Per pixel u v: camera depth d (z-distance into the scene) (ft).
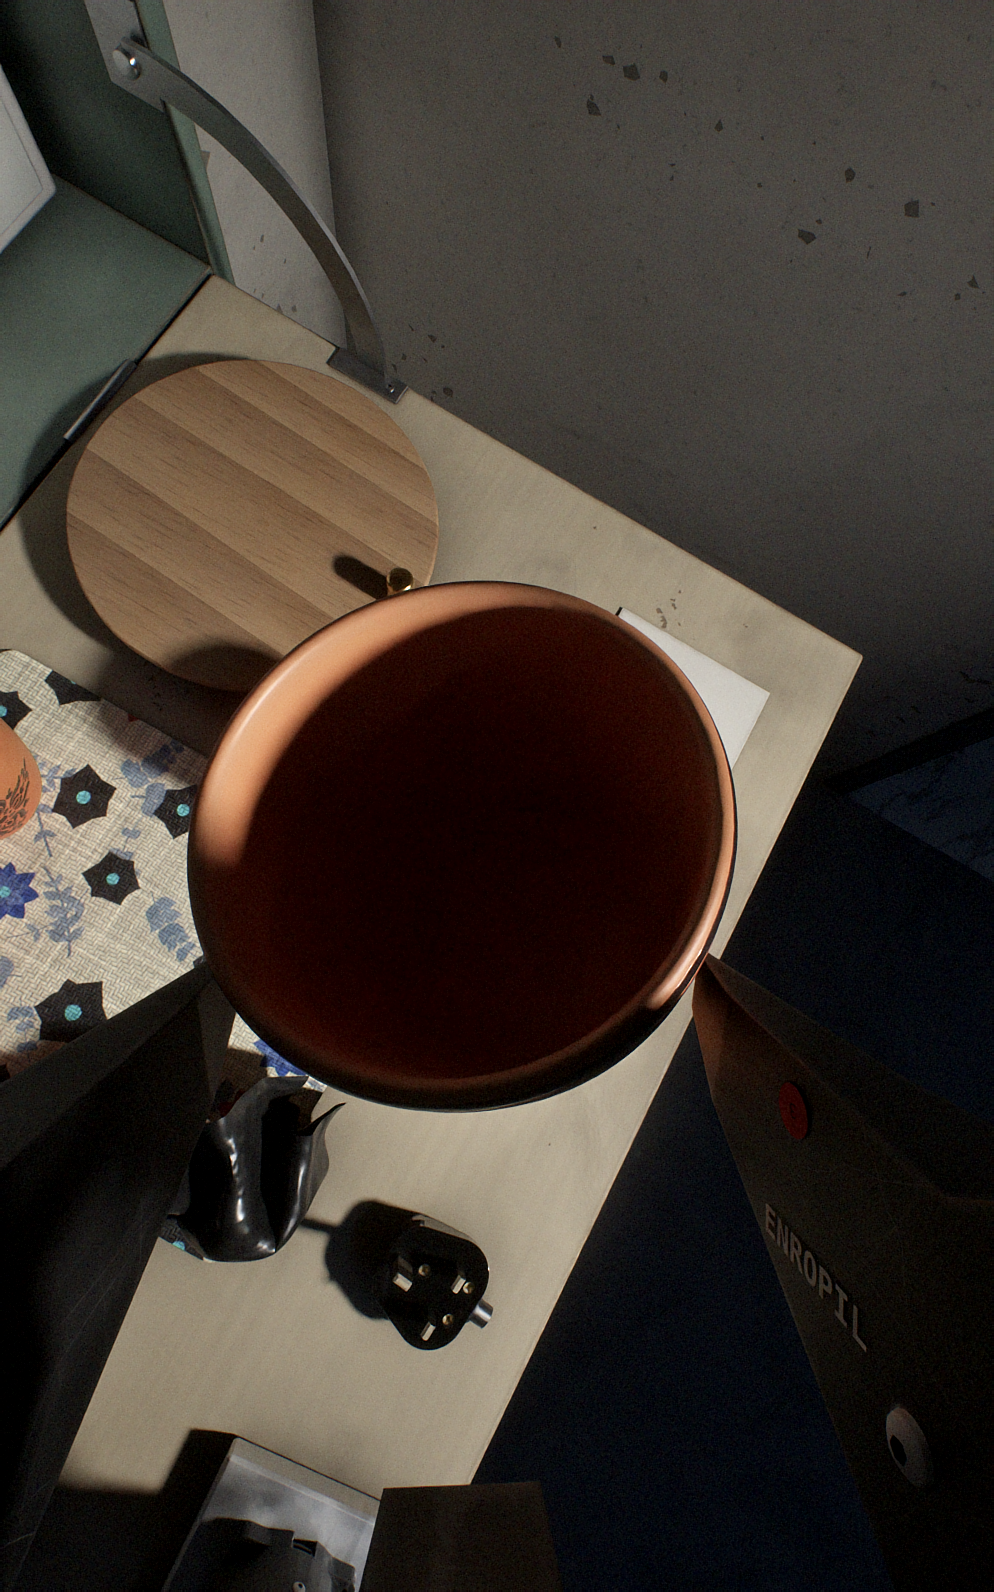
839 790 4.545
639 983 0.541
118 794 1.343
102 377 1.486
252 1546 1.109
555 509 1.566
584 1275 3.922
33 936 1.285
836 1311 0.286
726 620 1.573
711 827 0.331
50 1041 1.260
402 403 1.562
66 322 1.496
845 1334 0.283
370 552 1.407
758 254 2.099
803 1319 0.310
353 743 0.460
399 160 2.384
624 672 0.391
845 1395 0.284
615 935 0.583
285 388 1.442
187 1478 1.187
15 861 1.301
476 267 2.591
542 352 2.771
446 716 0.488
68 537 1.338
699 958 0.316
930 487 2.469
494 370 2.966
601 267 2.364
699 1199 4.065
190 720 1.392
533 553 1.542
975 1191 0.234
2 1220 0.234
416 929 0.592
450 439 1.562
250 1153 1.104
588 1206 1.336
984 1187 0.236
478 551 1.527
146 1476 1.180
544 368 2.833
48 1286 0.257
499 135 2.163
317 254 1.360
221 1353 1.222
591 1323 3.887
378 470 1.438
